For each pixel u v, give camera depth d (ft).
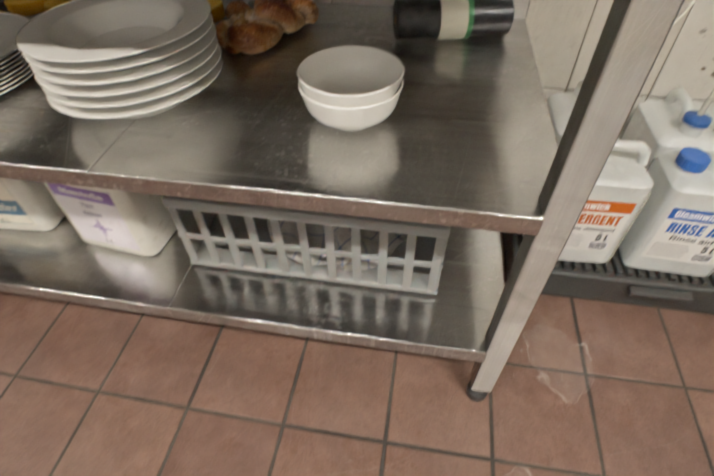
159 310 2.737
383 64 2.122
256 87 2.398
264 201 1.857
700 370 3.059
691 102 3.118
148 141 2.060
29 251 3.038
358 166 1.908
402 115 2.185
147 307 2.735
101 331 3.341
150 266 2.932
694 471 2.613
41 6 3.217
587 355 3.156
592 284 3.350
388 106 1.941
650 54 1.178
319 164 1.921
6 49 2.357
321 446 2.754
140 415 2.896
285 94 2.342
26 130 2.144
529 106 2.232
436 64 2.560
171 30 1.968
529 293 2.011
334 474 2.642
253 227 2.531
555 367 3.097
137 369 3.124
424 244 2.951
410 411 2.900
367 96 1.831
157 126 2.147
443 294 2.749
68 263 2.958
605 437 2.763
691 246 3.022
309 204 1.825
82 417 2.894
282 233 2.814
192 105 2.278
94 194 2.586
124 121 2.184
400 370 3.099
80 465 2.683
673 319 3.350
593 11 3.153
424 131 2.086
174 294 2.774
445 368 3.105
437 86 2.381
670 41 3.202
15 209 2.986
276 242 2.597
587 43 3.315
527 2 2.943
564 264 3.331
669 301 3.346
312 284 2.815
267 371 3.105
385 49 2.706
